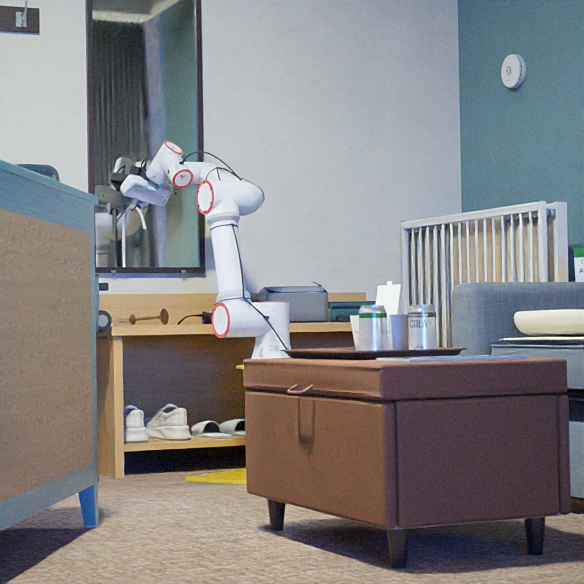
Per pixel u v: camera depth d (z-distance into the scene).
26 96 5.415
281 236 5.829
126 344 5.507
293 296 5.289
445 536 3.497
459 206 6.172
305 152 5.882
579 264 4.769
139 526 3.763
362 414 3.081
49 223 3.344
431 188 6.118
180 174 5.228
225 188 4.889
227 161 5.741
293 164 5.858
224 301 4.811
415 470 3.020
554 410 3.165
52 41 5.461
